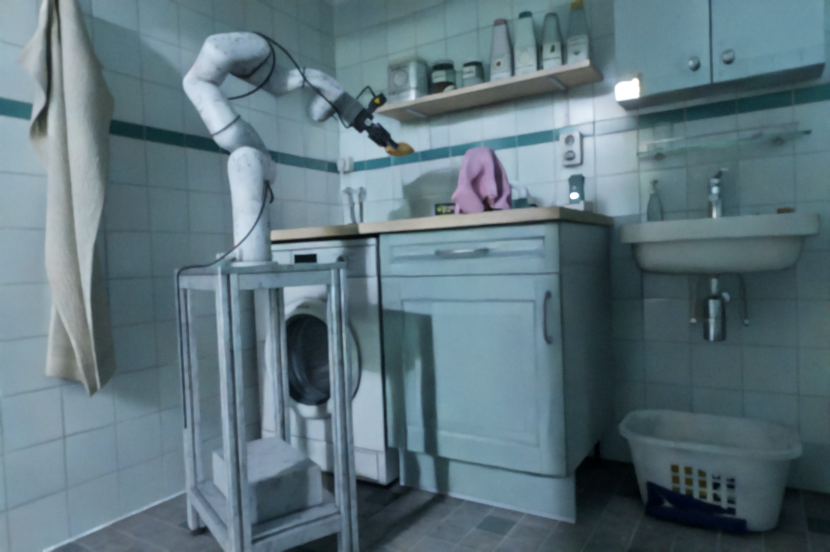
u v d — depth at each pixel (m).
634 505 1.664
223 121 1.428
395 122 2.468
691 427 1.761
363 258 1.846
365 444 1.886
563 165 2.042
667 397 1.921
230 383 1.211
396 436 1.808
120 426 1.719
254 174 1.423
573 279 1.596
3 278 1.459
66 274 1.491
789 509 1.599
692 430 1.759
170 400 1.866
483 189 1.652
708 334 1.593
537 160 2.127
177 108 1.907
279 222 2.305
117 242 1.721
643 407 1.965
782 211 1.638
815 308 1.684
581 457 1.635
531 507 1.637
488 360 1.618
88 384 1.529
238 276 1.223
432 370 1.723
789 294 1.718
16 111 1.492
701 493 1.656
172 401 1.872
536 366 1.544
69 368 1.561
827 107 1.645
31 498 1.507
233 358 1.222
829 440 1.681
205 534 1.590
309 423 2.021
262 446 1.583
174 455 1.875
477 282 1.624
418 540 1.508
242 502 1.228
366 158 2.563
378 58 2.500
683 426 1.774
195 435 1.579
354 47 2.569
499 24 2.058
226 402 1.207
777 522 1.500
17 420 1.482
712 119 1.806
